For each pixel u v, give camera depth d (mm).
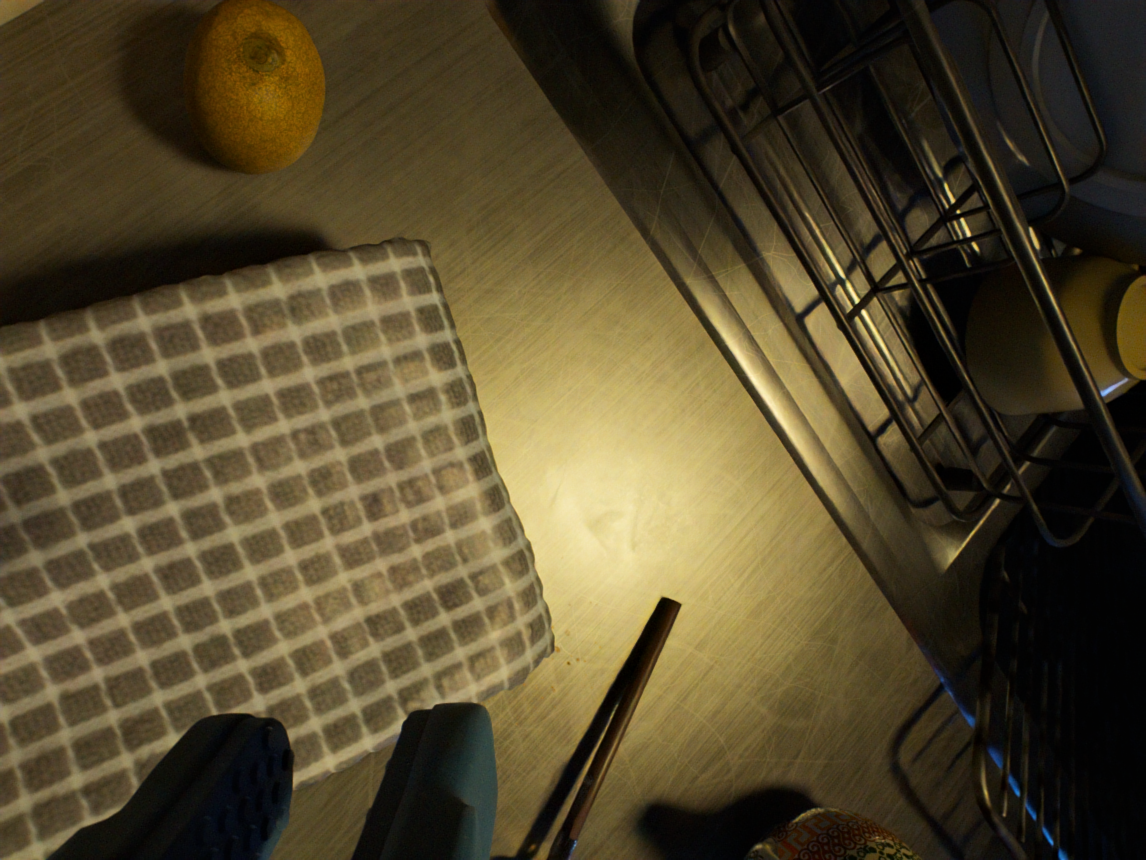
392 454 201
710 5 314
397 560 208
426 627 210
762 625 351
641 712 326
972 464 375
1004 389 357
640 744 327
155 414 179
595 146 289
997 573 452
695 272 313
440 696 207
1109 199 301
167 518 181
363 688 201
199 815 76
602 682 316
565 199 289
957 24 307
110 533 178
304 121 212
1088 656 691
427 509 208
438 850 68
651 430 315
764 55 328
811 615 364
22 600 174
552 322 291
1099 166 288
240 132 202
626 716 309
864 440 370
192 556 184
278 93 201
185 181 233
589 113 286
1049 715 671
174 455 180
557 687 307
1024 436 428
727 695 346
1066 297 325
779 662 358
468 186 272
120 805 176
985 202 362
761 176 301
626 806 327
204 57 195
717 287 320
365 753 201
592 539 308
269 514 190
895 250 270
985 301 355
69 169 220
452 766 82
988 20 293
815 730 373
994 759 438
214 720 92
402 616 209
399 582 209
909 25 203
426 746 85
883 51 254
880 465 377
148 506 179
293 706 194
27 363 169
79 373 172
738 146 296
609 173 293
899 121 333
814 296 352
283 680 194
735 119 324
